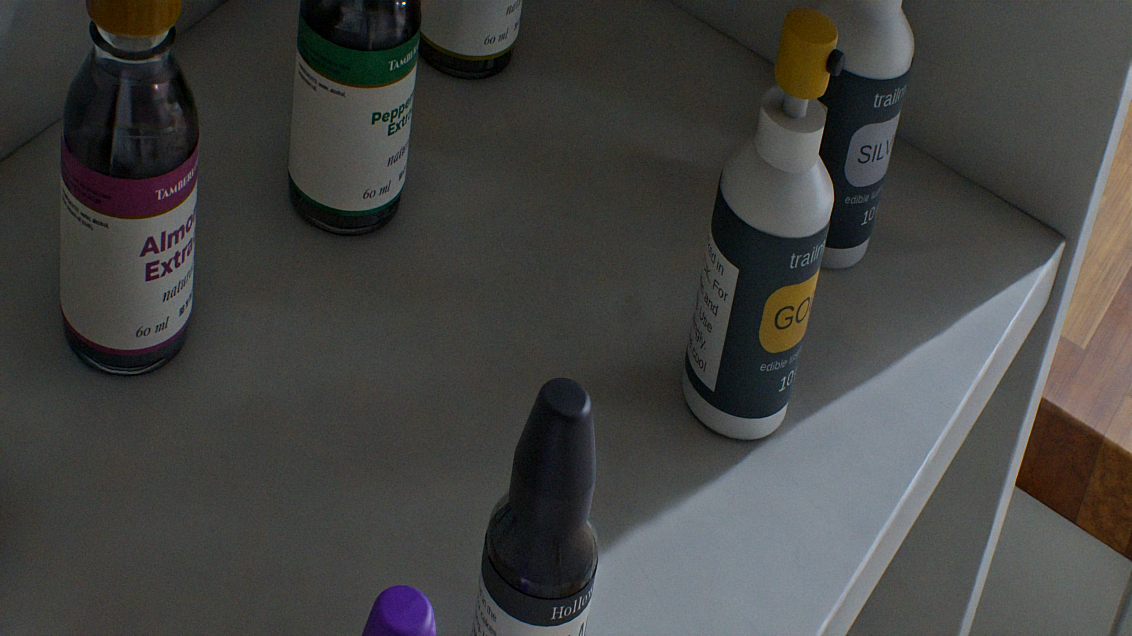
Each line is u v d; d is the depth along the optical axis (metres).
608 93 0.672
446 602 0.505
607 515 0.537
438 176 0.624
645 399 0.571
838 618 0.534
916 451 0.577
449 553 0.517
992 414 0.707
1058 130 0.652
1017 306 0.633
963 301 0.630
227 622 0.488
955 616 0.749
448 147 0.636
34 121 0.601
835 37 0.516
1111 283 0.855
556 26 0.695
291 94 0.640
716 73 0.693
